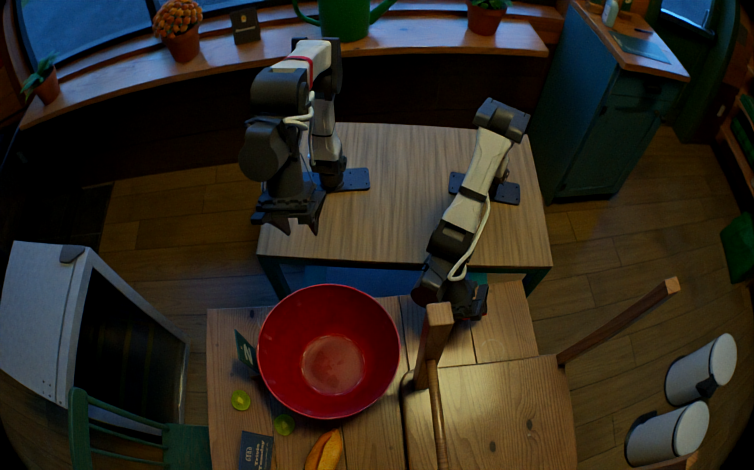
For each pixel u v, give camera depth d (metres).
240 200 2.068
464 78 1.859
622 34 1.296
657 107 1.417
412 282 1.576
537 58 1.761
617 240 1.951
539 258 1.026
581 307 1.765
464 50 1.434
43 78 1.237
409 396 0.863
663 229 1.986
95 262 0.985
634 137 1.603
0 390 1.311
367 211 1.098
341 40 1.402
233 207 2.046
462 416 0.835
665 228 1.989
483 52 1.445
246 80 1.728
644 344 1.641
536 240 1.054
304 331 0.938
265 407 0.868
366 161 1.184
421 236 1.060
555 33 1.627
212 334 0.957
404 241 1.052
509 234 1.063
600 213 2.039
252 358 0.854
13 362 0.734
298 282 1.842
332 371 0.914
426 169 1.170
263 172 0.544
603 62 1.332
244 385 0.894
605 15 1.288
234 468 0.781
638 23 1.391
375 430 0.847
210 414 0.849
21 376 0.718
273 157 0.533
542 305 1.778
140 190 2.106
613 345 1.655
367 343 0.934
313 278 1.691
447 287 0.783
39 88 1.228
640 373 1.564
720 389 1.412
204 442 1.057
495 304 1.005
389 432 0.844
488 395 0.859
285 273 1.863
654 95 1.355
